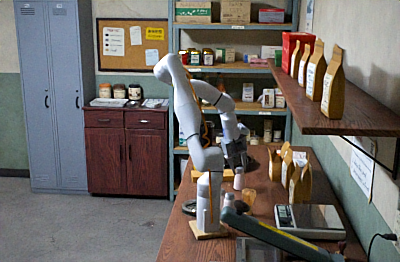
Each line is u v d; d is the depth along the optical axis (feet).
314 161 8.508
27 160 15.229
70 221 12.329
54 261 10.423
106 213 12.816
